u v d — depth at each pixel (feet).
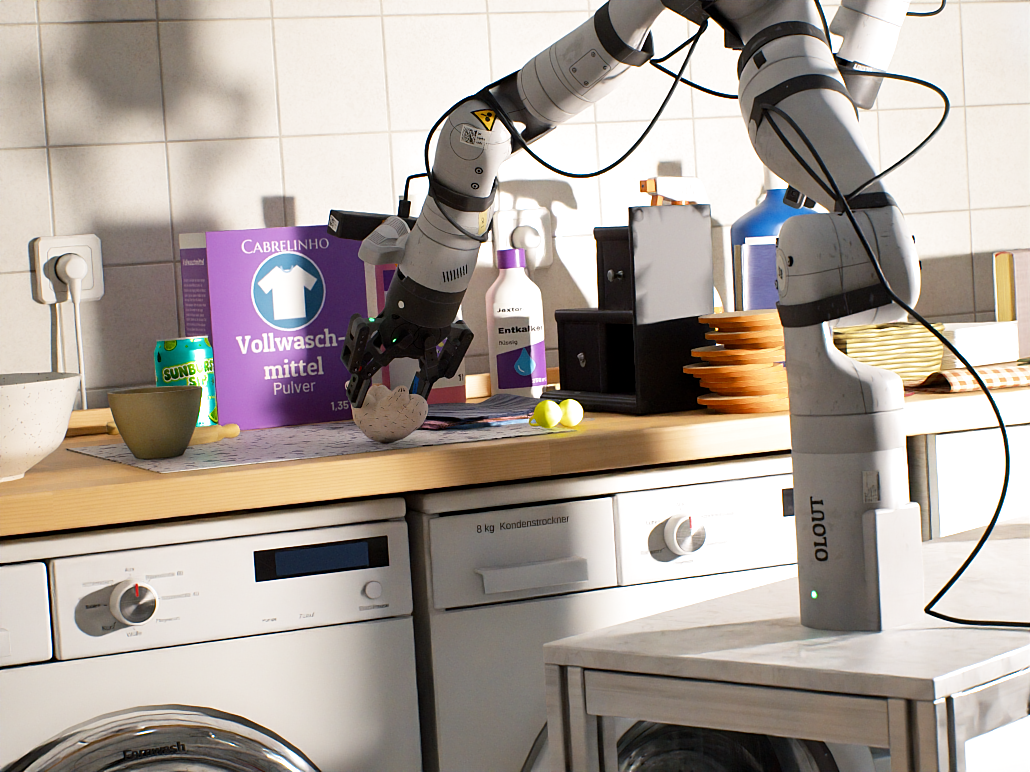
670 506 8.648
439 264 8.000
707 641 6.285
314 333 9.482
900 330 9.840
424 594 8.329
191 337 9.097
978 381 6.118
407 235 8.177
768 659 5.988
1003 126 11.665
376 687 8.219
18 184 9.701
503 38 10.556
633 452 8.359
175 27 9.944
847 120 6.654
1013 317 10.676
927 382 9.237
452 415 8.875
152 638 7.872
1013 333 10.450
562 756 6.386
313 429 9.142
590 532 8.519
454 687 8.339
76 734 7.821
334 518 8.125
